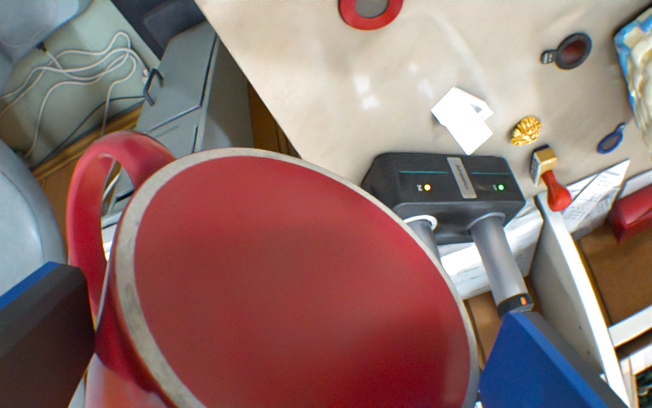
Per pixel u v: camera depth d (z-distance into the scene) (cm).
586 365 5.8
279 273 8.3
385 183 34.3
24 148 121.7
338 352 7.6
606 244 61.2
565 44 27.8
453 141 36.1
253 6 22.6
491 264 35.7
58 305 6.4
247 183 9.8
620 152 43.2
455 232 38.6
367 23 24.6
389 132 33.8
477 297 66.1
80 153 123.0
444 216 35.6
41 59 97.6
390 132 33.8
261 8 22.9
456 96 30.6
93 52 100.9
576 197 49.3
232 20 23.1
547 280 52.4
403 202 32.9
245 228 8.8
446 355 8.8
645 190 51.6
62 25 89.4
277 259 8.6
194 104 68.6
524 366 6.9
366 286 9.3
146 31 99.4
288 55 26.0
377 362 7.8
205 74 75.1
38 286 6.4
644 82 24.1
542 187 46.1
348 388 7.1
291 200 10.2
